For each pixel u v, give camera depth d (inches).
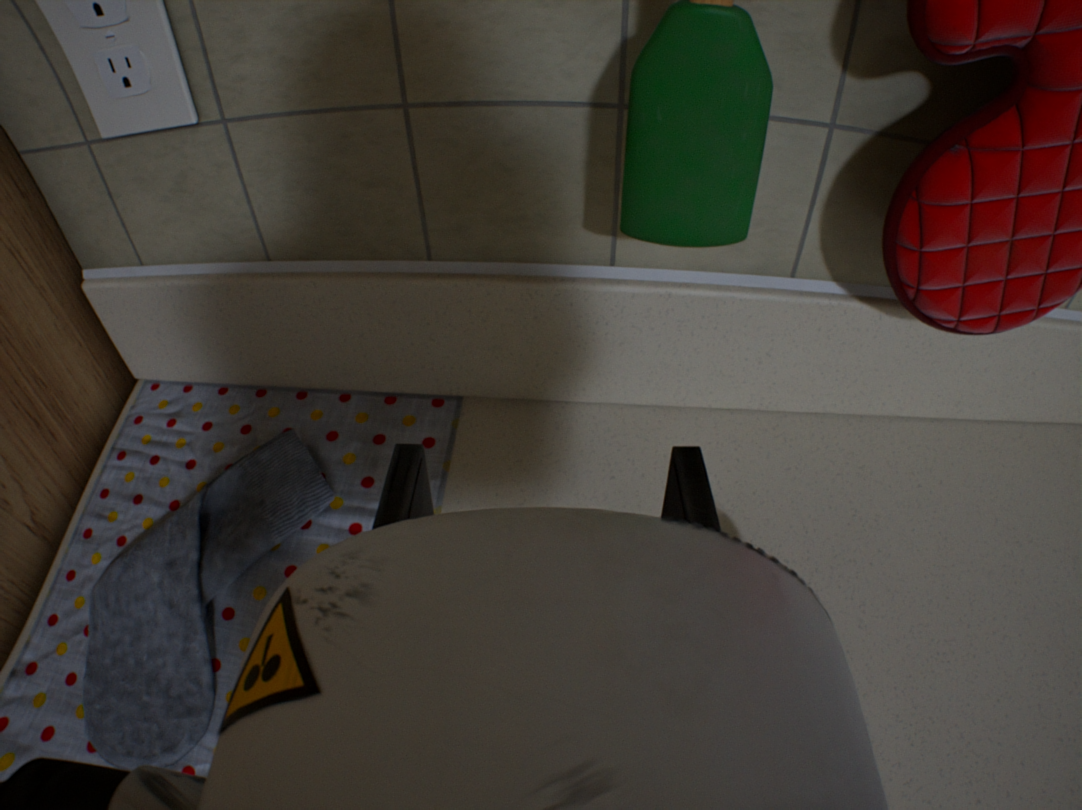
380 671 2.05
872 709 11.59
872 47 9.61
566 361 15.77
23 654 11.95
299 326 15.46
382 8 9.89
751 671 2.12
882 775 10.64
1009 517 14.29
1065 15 6.68
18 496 13.06
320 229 13.71
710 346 15.02
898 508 14.70
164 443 16.13
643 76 8.58
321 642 2.24
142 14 9.51
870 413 16.38
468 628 2.15
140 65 10.25
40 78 10.58
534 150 12.01
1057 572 13.14
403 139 11.95
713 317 14.33
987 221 9.35
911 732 11.15
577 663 2.03
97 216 13.45
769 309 14.00
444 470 15.63
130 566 12.84
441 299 14.52
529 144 11.92
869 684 11.96
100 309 15.37
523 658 2.04
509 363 15.96
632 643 2.11
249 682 2.27
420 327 15.23
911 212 9.77
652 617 2.21
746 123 8.91
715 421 16.54
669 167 9.59
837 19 9.34
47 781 2.19
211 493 14.43
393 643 2.14
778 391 16.01
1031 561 13.42
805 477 15.38
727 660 2.13
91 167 12.34
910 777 10.52
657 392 16.38
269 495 14.49
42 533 13.88
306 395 17.18
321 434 16.33
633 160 9.65
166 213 13.41
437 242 13.85
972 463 15.43
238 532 13.78
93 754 10.67
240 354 16.41
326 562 2.67
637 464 15.74
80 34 9.73
